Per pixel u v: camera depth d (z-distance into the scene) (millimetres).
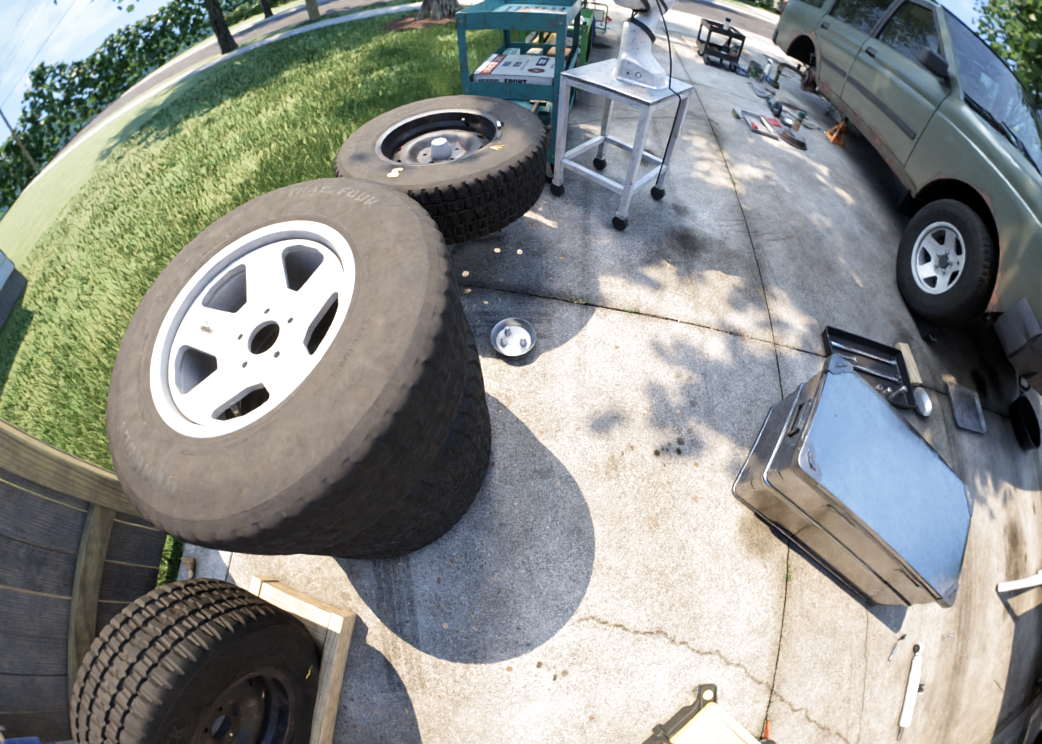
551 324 1280
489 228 1030
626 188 1311
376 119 1055
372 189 566
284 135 2113
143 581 727
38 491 387
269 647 529
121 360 412
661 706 740
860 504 649
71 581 439
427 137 1093
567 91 1143
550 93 1221
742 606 858
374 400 392
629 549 951
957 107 716
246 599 567
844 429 737
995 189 641
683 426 1114
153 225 1725
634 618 864
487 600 890
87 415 1057
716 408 1141
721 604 866
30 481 364
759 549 931
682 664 794
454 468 685
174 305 482
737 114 2192
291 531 359
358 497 409
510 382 1180
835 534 752
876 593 743
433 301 460
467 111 1086
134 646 290
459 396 588
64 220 2209
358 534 556
